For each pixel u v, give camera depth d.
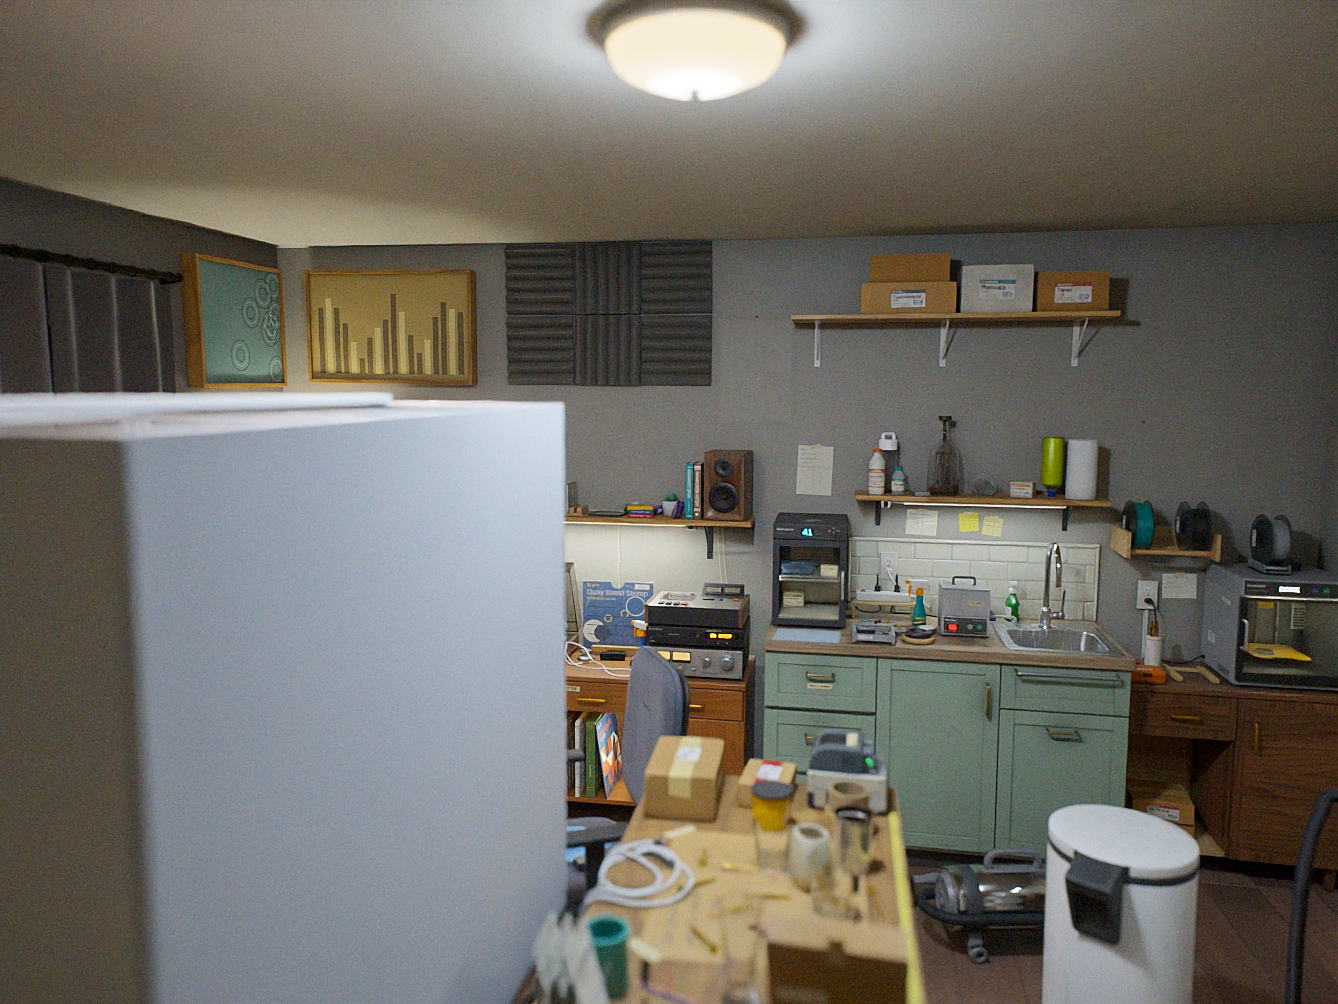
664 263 4.103
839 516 4.000
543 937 1.461
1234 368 3.795
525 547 1.708
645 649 2.964
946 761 3.600
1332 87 2.035
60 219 3.236
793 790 2.323
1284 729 3.526
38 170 2.882
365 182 2.970
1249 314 3.766
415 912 1.304
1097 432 3.906
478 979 1.542
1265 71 1.926
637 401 4.219
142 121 2.320
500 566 1.586
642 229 3.808
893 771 3.639
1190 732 3.584
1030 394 3.934
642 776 2.827
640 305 4.149
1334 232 3.687
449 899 1.417
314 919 1.054
